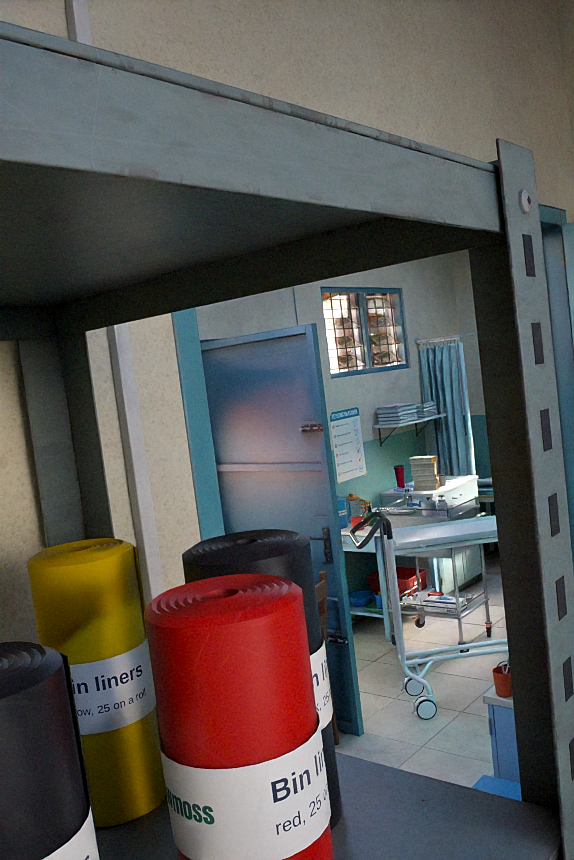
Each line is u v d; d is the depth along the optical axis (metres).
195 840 0.292
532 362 0.348
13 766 0.235
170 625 0.286
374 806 0.419
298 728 0.296
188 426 0.741
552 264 1.543
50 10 0.641
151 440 0.707
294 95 0.889
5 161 0.159
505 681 2.256
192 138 0.199
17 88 0.160
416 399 6.329
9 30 0.159
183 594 0.318
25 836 0.236
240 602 0.299
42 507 0.603
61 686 0.255
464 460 6.215
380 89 1.032
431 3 1.154
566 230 1.471
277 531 0.423
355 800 0.427
